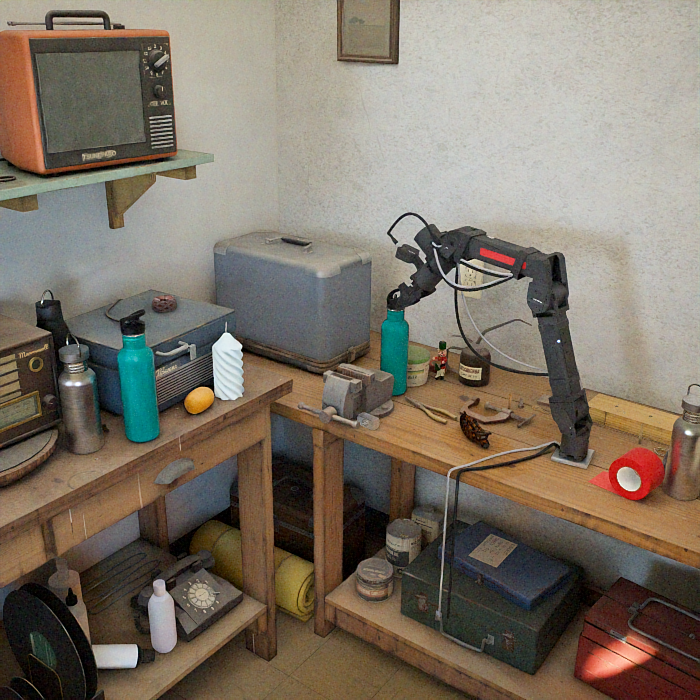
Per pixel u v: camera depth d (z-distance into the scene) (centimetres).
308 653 235.1
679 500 172.2
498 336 235.2
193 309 197.2
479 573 215.3
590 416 186.7
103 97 167.1
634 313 209.3
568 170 208.3
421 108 227.8
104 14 168.4
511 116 213.0
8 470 153.8
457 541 229.3
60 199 203.0
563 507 170.7
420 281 200.6
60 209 203.6
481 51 212.5
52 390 166.2
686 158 190.8
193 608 214.2
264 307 232.0
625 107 195.4
